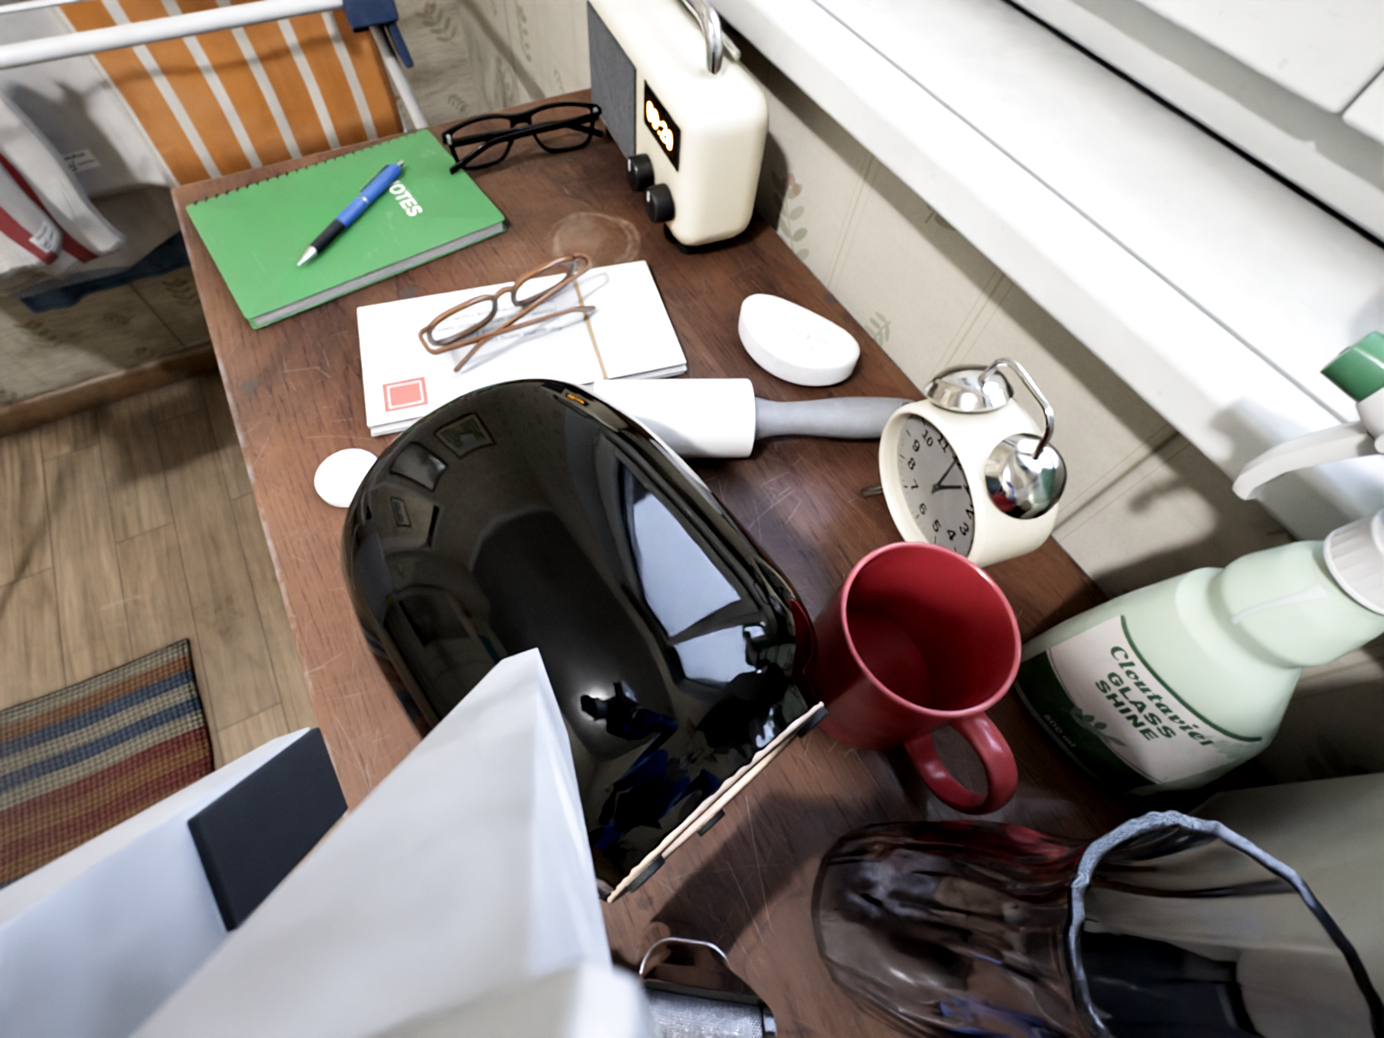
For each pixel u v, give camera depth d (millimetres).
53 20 638
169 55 703
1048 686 339
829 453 447
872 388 479
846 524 420
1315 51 310
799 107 497
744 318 468
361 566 250
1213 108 371
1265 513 320
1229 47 337
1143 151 370
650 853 205
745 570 236
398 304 477
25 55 560
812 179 517
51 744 1094
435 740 77
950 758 351
